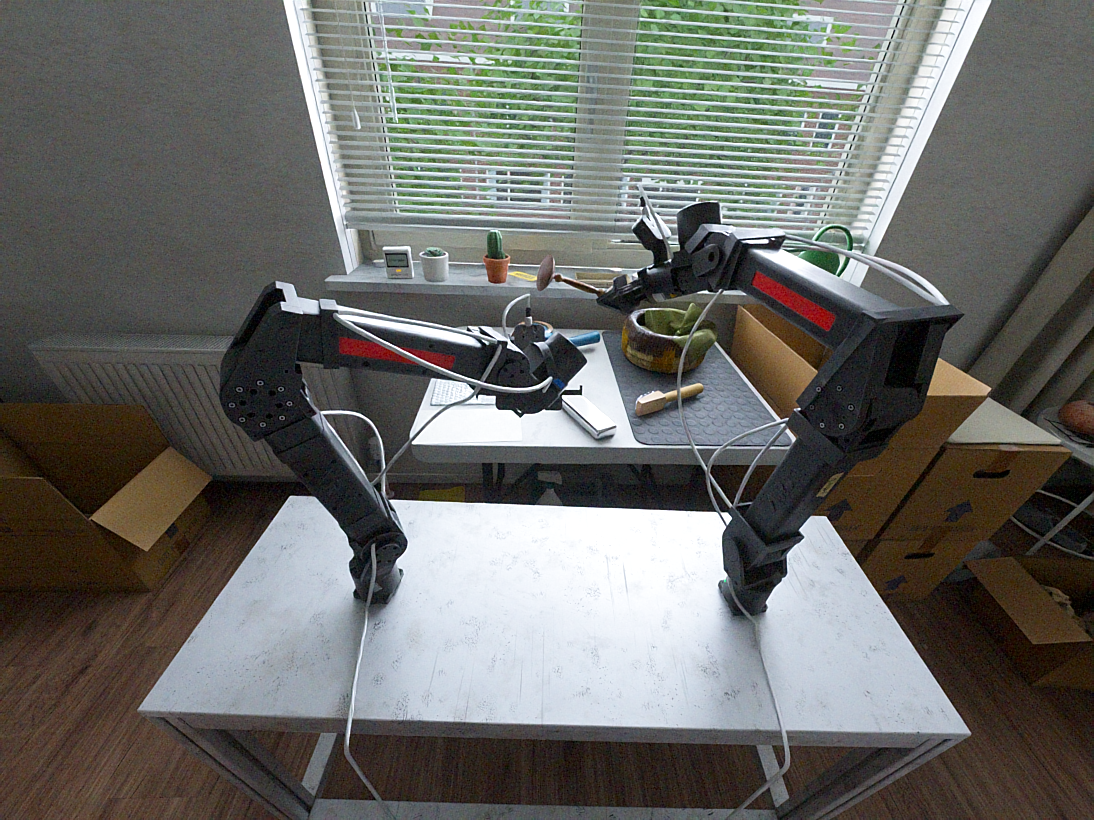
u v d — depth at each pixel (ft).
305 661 1.757
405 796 3.055
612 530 2.408
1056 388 4.693
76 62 3.095
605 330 4.255
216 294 4.139
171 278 4.032
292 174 3.577
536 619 1.956
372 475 5.576
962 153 3.678
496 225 4.057
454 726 1.627
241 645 1.796
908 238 4.088
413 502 2.511
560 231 4.150
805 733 1.643
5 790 2.956
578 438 2.772
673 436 2.823
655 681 1.759
